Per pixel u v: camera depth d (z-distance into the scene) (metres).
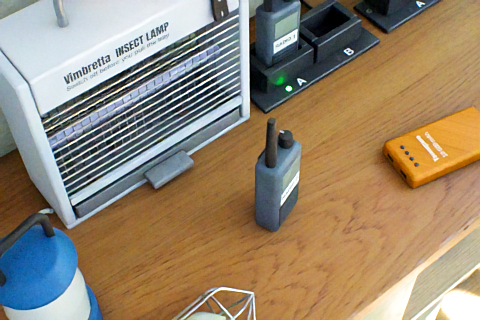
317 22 1.056
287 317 0.801
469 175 0.907
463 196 0.889
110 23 0.737
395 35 1.066
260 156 0.801
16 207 0.905
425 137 0.919
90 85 0.745
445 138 0.917
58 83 0.715
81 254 0.860
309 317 0.800
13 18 0.748
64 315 0.696
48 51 0.716
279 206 0.826
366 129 0.959
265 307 0.809
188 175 0.925
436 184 0.901
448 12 1.091
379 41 1.051
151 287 0.830
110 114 0.860
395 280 0.823
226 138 0.959
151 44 0.764
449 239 0.854
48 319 0.687
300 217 0.879
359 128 0.961
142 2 0.755
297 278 0.829
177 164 0.906
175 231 0.874
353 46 1.044
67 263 0.671
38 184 0.891
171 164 0.907
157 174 0.898
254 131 0.965
